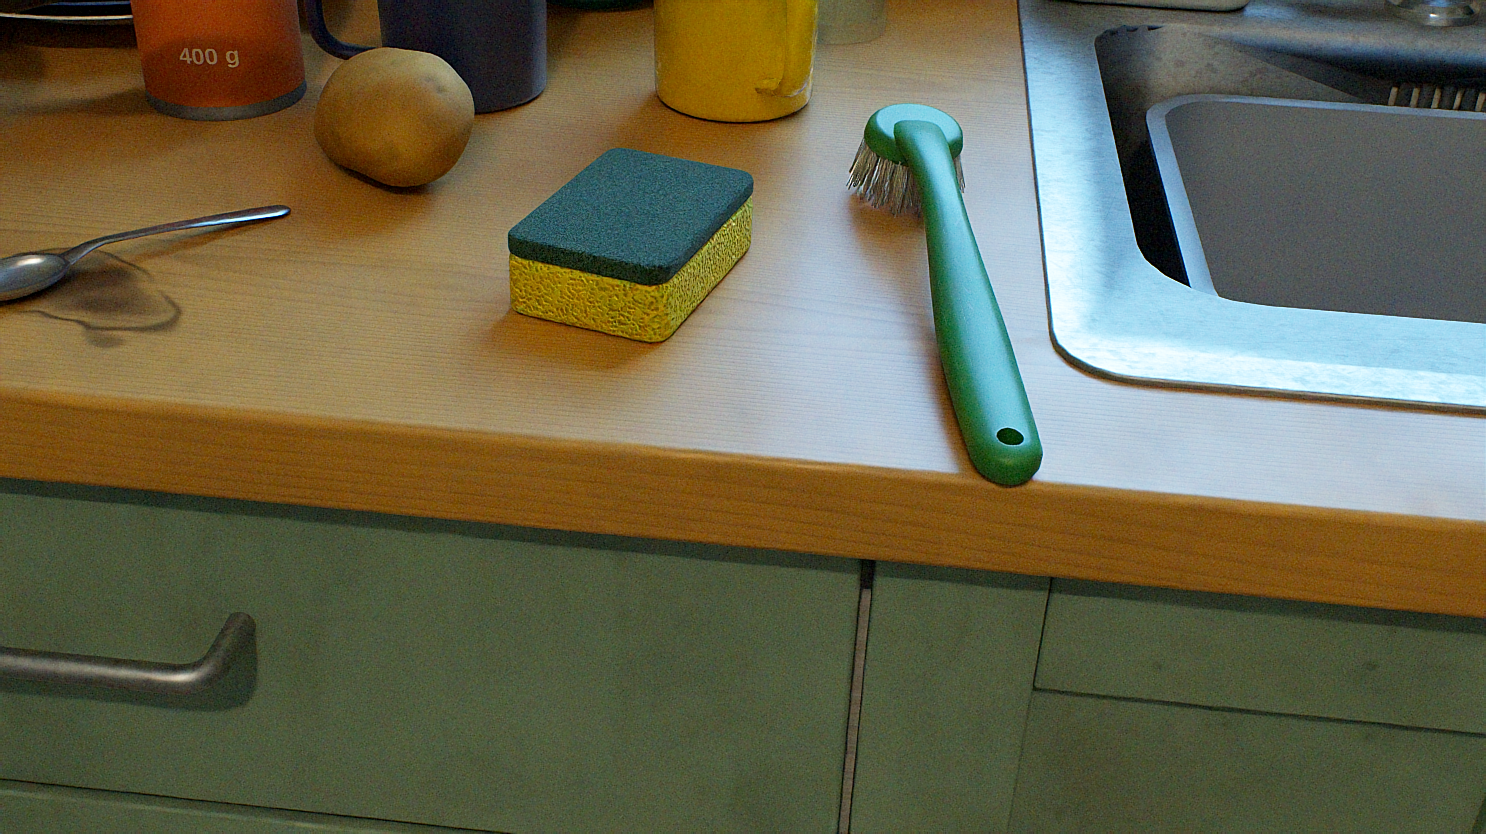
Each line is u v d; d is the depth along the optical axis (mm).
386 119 650
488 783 646
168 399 543
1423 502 518
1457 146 892
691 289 598
